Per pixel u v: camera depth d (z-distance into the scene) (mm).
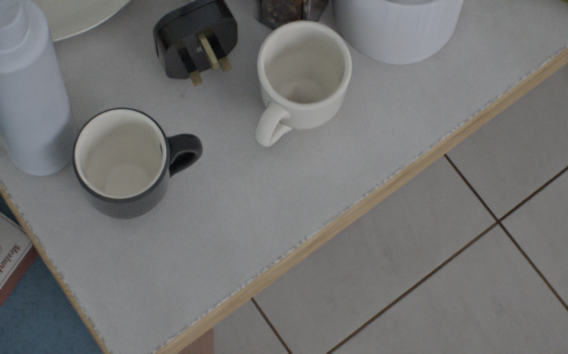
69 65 846
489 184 1649
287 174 819
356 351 1556
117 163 809
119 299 783
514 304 1585
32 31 689
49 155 785
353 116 836
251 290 799
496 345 1563
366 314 1575
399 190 1642
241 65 849
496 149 1669
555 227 1627
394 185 833
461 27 865
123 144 801
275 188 815
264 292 1583
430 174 1652
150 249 796
